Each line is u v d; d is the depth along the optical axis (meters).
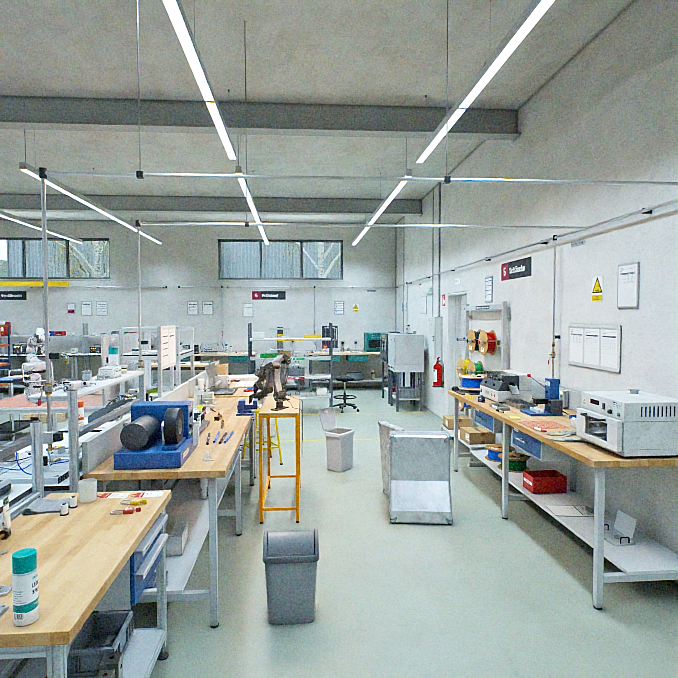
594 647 2.725
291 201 9.947
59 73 4.859
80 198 7.354
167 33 4.181
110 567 1.837
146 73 4.865
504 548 3.891
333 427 6.072
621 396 3.233
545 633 2.847
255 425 5.991
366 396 11.338
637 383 3.753
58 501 2.480
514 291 5.859
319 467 6.001
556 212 4.903
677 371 3.358
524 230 5.592
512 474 4.977
